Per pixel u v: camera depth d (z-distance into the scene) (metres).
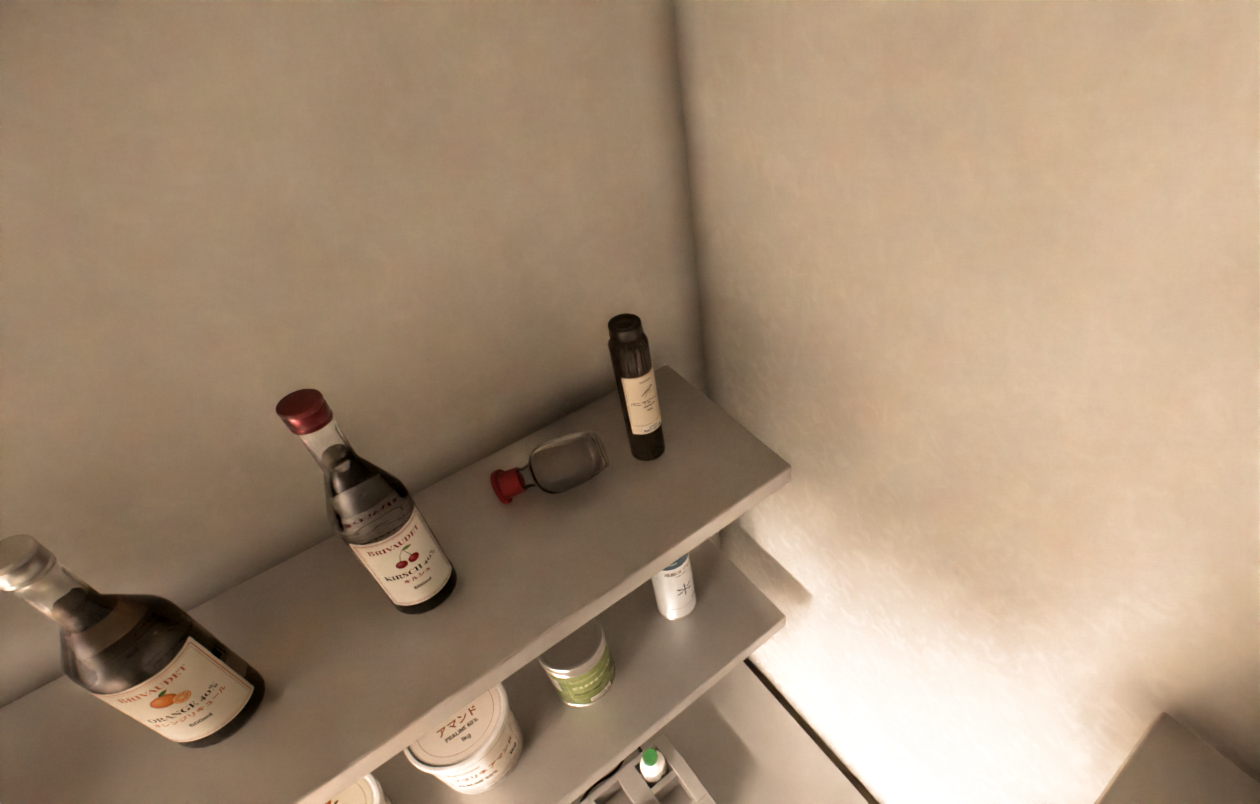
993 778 0.939
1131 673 0.631
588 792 1.370
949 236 0.555
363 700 0.603
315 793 0.552
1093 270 0.472
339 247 0.601
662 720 0.951
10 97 0.427
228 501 0.655
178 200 0.509
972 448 0.654
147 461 0.589
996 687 0.823
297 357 0.627
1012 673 0.782
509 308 0.750
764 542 1.182
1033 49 0.433
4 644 0.591
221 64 0.485
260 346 0.601
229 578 0.699
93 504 0.579
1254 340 0.413
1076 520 0.594
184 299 0.545
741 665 1.568
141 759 0.569
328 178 0.567
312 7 0.502
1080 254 0.474
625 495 0.774
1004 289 0.538
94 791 0.551
